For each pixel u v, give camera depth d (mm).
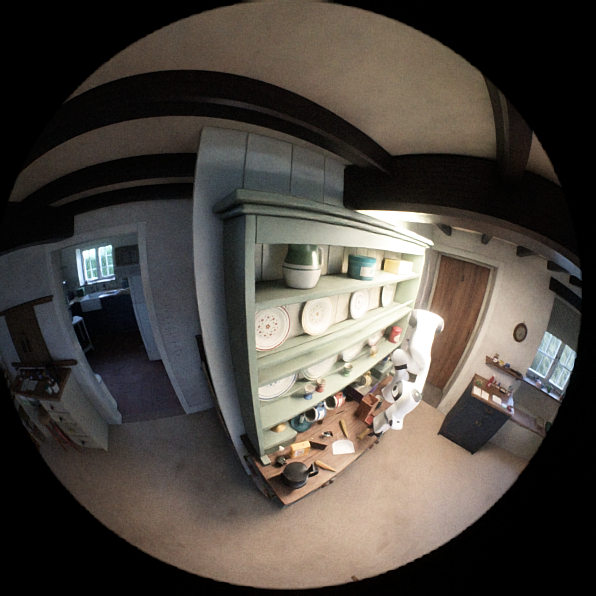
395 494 691
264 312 618
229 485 906
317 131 294
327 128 294
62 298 675
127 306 2790
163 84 97
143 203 920
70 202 415
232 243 409
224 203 321
